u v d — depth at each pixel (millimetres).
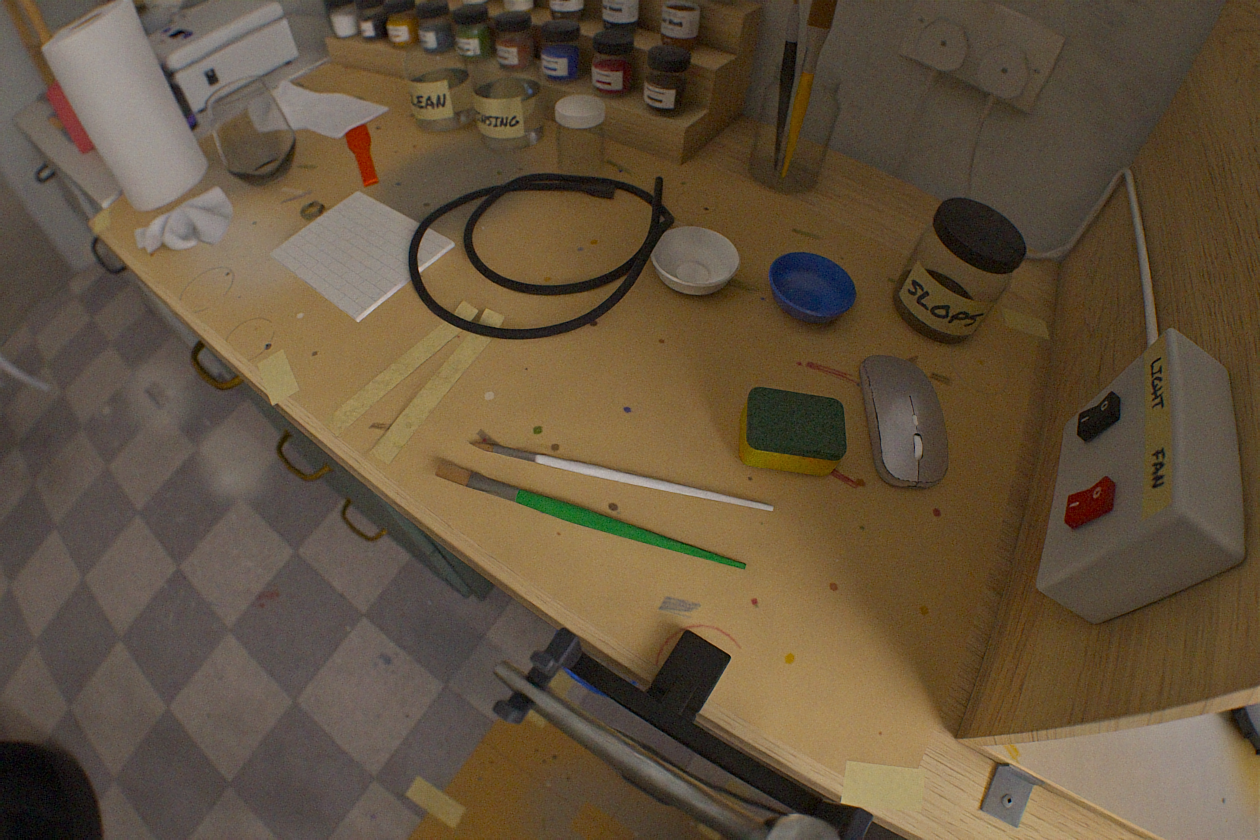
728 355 405
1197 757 234
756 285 444
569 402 381
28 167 1335
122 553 1168
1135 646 171
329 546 1217
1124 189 369
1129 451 185
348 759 981
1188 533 140
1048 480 327
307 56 718
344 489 935
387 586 1176
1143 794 228
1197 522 137
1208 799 217
